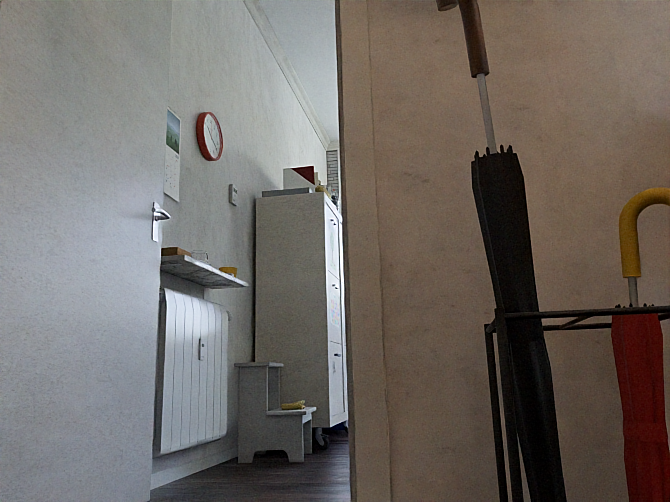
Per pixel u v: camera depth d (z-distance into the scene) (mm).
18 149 1422
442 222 919
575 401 820
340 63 1023
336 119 5755
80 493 1579
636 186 870
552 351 841
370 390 870
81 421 1605
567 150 904
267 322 3461
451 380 861
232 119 3427
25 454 1377
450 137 949
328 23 4195
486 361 857
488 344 825
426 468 840
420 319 891
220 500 1965
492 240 652
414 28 1008
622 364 700
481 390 849
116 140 1894
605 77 918
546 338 847
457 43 985
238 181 3452
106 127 1837
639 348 685
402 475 845
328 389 3295
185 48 2831
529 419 632
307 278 3473
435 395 861
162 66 2285
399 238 928
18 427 1359
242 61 3694
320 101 5372
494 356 822
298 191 3629
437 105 966
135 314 1943
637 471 666
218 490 2147
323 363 3335
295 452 2824
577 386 824
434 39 995
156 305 2100
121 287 1865
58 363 1522
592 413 812
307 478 2352
